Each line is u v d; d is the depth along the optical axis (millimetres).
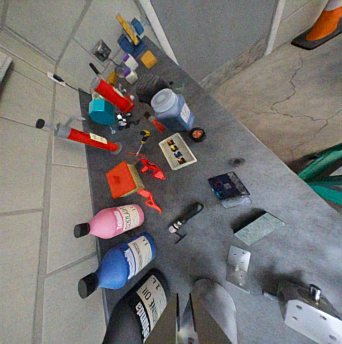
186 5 713
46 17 627
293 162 881
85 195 455
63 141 516
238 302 247
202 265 296
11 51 582
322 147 818
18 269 254
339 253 194
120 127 624
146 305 260
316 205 217
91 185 478
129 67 640
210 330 82
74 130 422
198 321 90
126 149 559
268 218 230
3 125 382
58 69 806
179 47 898
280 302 200
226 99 1250
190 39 870
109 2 634
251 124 1079
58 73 780
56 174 419
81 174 493
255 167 277
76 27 684
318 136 839
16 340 212
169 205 379
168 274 337
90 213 432
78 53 787
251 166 282
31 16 613
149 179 446
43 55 754
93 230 292
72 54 784
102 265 261
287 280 218
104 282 243
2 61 487
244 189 272
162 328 86
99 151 626
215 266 281
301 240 218
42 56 751
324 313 166
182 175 375
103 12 659
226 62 1097
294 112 934
